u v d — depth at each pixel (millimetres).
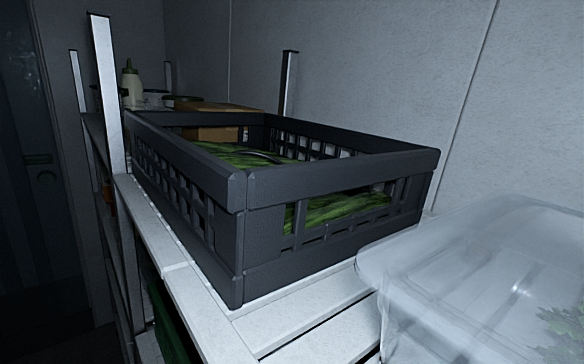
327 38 623
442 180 472
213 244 249
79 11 1295
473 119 423
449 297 272
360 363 561
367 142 422
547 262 350
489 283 299
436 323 238
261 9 799
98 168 1558
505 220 410
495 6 388
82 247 1650
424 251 351
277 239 230
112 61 468
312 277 287
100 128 961
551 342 230
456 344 219
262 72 841
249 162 364
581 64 328
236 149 504
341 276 289
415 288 280
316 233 259
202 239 258
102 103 480
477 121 419
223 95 1067
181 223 298
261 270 227
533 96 366
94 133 869
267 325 222
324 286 272
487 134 411
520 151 384
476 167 429
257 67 859
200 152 227
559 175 358
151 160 383
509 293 288
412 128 500
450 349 214
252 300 233
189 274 271
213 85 1125
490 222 425
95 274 1747
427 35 456
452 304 263
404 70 495
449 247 370
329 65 630
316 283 275
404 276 298
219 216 218
